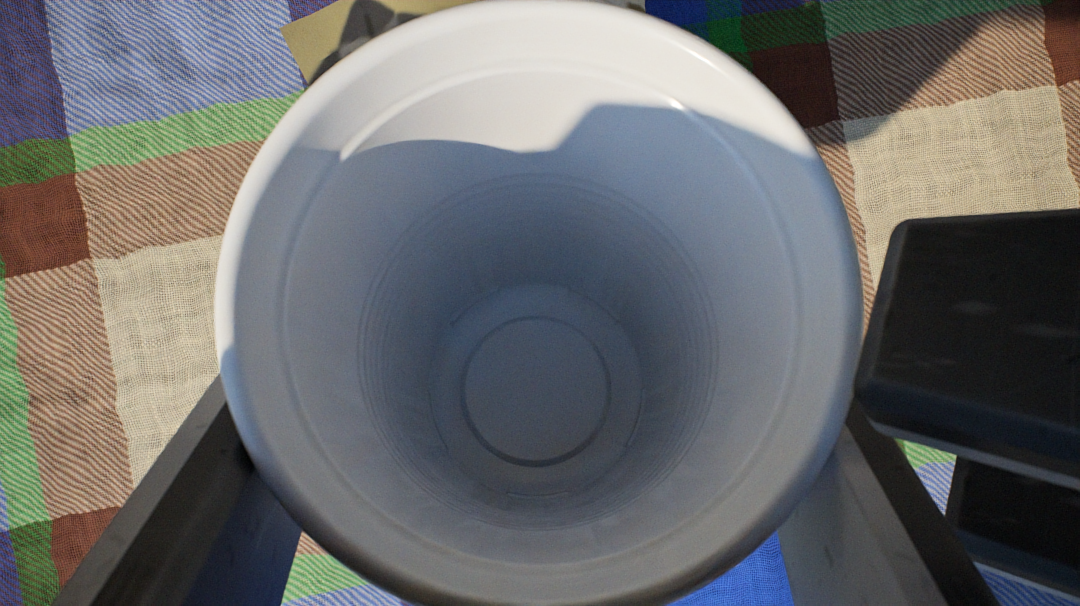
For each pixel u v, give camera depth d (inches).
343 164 4.36
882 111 11.89
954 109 11.95
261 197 3.98
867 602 3.41
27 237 11.22
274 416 3.87
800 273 4.24
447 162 5.10
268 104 11.43
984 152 11.96
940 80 11.95
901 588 3.10
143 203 11.31
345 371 4.97
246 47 11.42
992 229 3.38
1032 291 3.20
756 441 4.14
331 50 11.32
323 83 4.08
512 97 4.69
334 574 11.36
